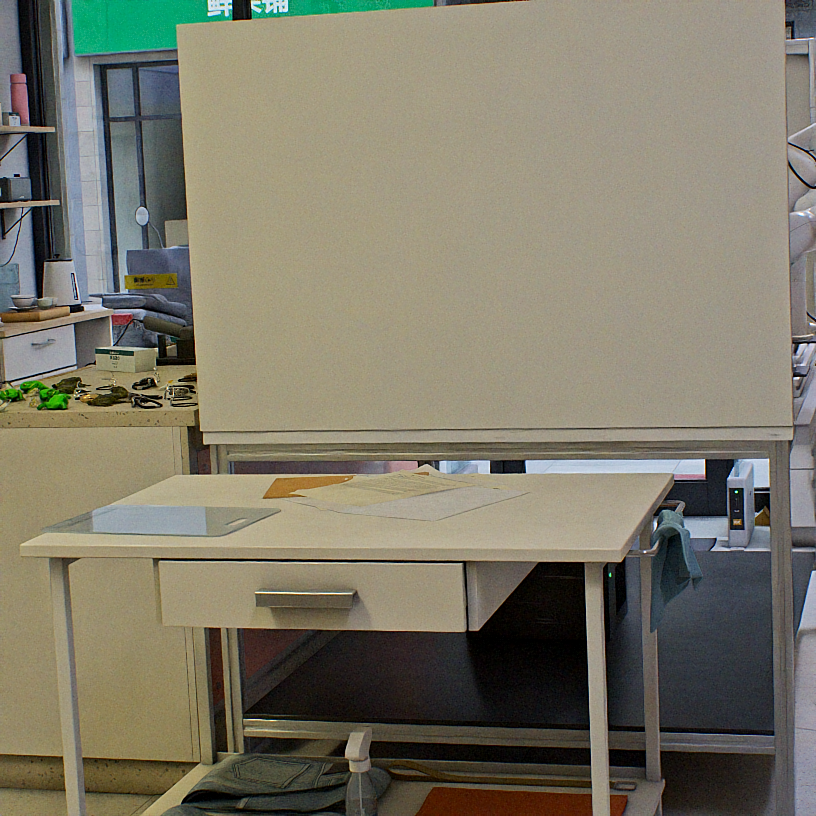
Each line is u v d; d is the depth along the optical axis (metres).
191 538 3.073
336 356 3.952
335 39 3.864
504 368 3.863
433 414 3.915
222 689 4.373
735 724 3.887
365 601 2.944
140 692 4.275
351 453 3.998
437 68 3.818
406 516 3.181
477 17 3.783
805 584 5.133
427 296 3.885
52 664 4.321
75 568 4.275
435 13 3.804
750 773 4.282
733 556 5.541
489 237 3.836
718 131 3.691
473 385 3.885
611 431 3.830
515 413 3.870
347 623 2.956
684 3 3.675
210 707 3.757
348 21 3.852
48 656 4.321
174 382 4.754
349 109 3.876
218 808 3.481
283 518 3.218
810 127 4.826
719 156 3.697
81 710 4.318
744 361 3.737
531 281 3.825
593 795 2.927
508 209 3.818
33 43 7.858
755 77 3.659
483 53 3.790
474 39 3.790
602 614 2.893
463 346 3.880
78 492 4.248
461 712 4.067
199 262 4.003
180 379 4.737
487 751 4.537
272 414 4.006
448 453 3.939
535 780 3.568
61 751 4.345
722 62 3.672
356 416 3.958
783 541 3.780
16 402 4.464
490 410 3.883
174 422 4.167
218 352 4.019
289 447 4.023
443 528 3.062
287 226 3.943
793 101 5.416
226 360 4.016
